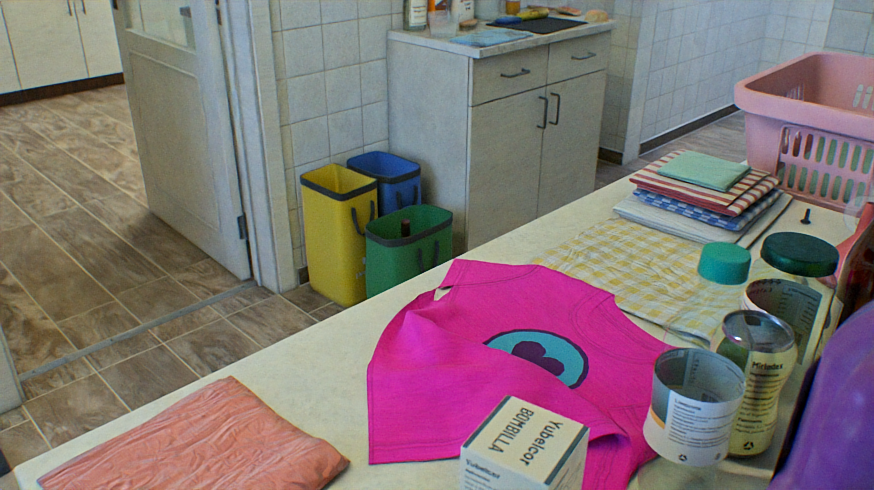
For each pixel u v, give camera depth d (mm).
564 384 652
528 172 2663
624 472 567
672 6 3603
